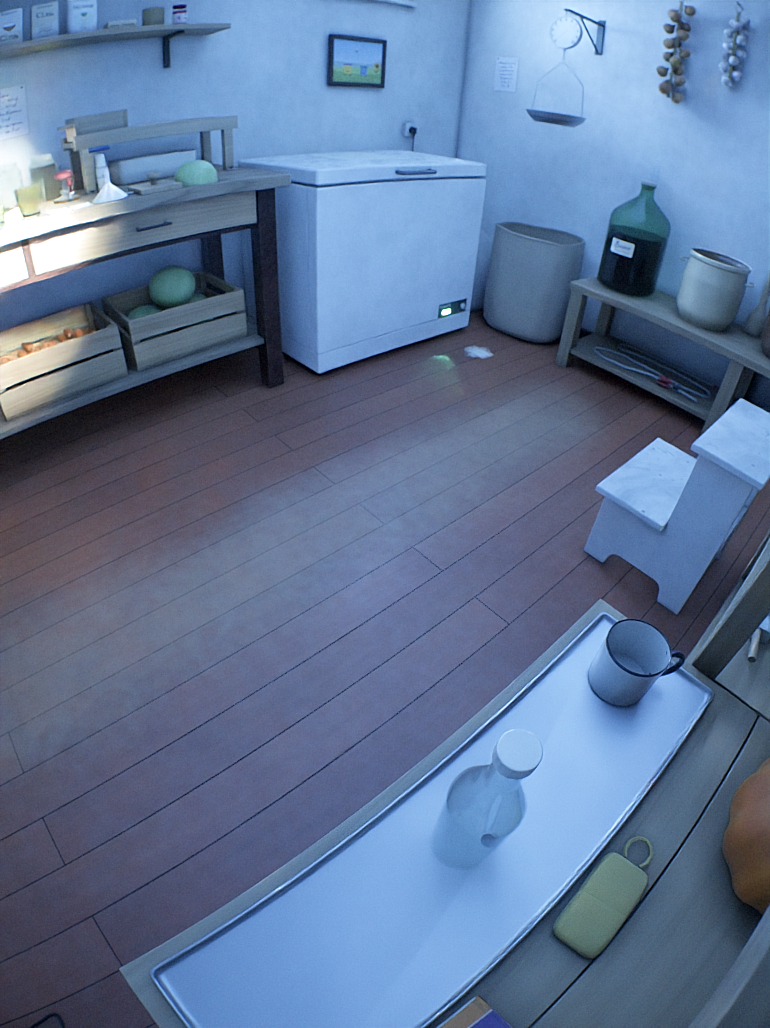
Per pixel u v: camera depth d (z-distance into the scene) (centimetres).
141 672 117.5
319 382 224.5
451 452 190.5
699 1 143.9
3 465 173.3
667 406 229.5
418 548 154.0
